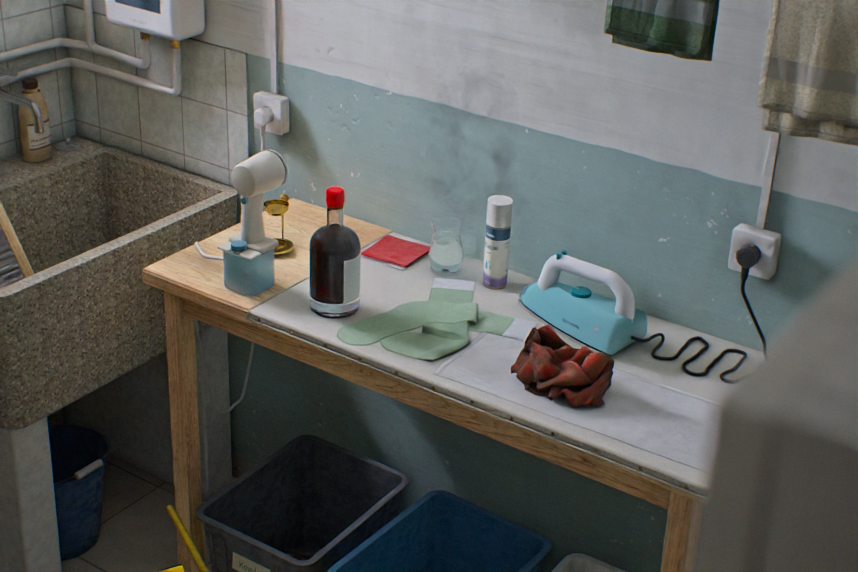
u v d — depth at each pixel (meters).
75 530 3.353
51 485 3.094
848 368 0.377
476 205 2.924
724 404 0.365
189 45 3.249
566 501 3.071
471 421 2.520
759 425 0.360
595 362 2.430
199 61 3.248
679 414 2.410
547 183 2.797
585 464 2.397
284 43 3.083
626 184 2.689
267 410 3.565
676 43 2.367
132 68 3.392
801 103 2.270
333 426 3.438
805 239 2.512
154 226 3.100
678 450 2.306
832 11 2.193
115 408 3.707
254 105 3.157
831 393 0.364
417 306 2.744
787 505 0.362
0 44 3.326
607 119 2.662
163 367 3.523
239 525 3.220
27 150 3.401
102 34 3.412
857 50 2.192
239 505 3.204
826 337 0.399
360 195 3.110
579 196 2.763
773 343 0.394
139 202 3.489
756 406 0.362
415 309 2.732
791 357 0.387
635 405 2.431
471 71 2.812
